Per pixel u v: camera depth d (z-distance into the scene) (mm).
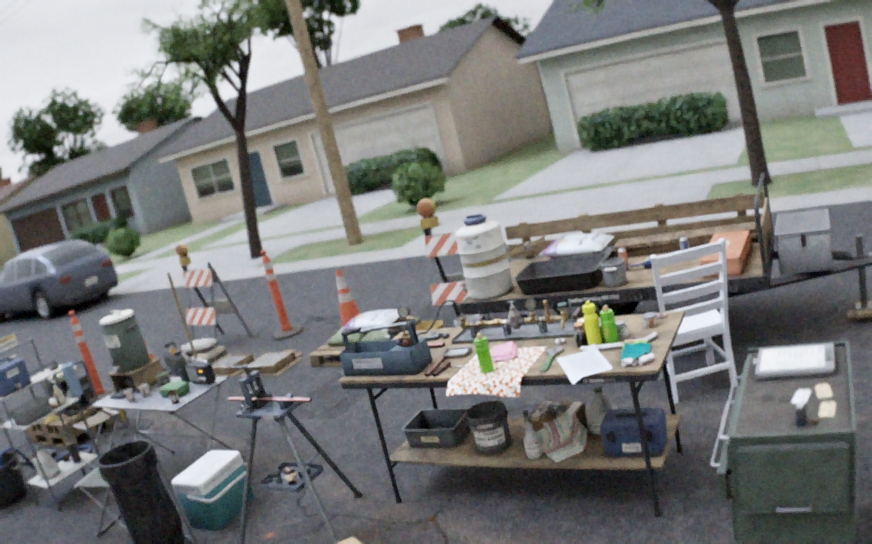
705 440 4113
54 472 5338
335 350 7242
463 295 7081
